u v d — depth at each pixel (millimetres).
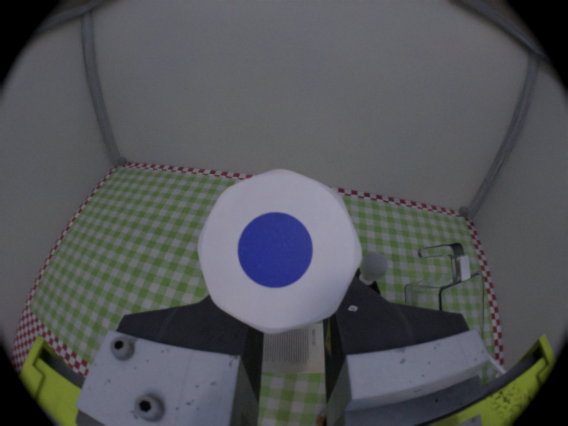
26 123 325
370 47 432
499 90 383
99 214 620
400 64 442
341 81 510
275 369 390
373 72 475
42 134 405
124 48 478
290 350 417
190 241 579
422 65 427
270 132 646
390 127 567
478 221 637
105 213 624
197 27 445
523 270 378
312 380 376
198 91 580
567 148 214
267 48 478
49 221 496
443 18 318
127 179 735
